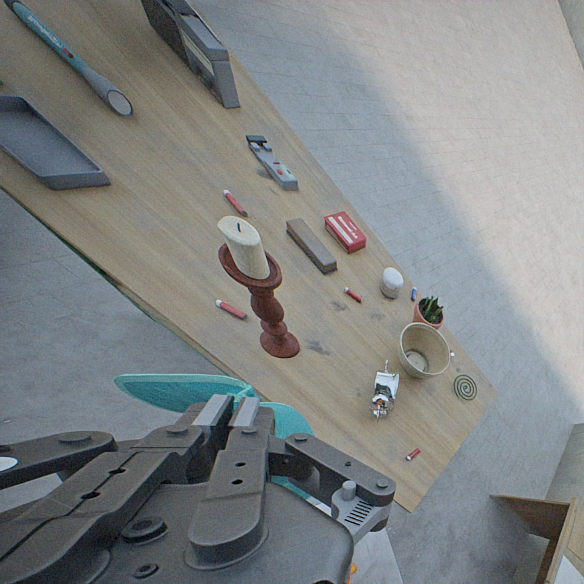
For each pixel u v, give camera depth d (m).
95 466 0.054
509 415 2.054
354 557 0.542
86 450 0.062
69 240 0.364
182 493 0.061
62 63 0.386
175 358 0.912
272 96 1.285
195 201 0.459
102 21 0.421
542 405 2.382
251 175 0.522
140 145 0.425
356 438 0.568
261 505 0.058
